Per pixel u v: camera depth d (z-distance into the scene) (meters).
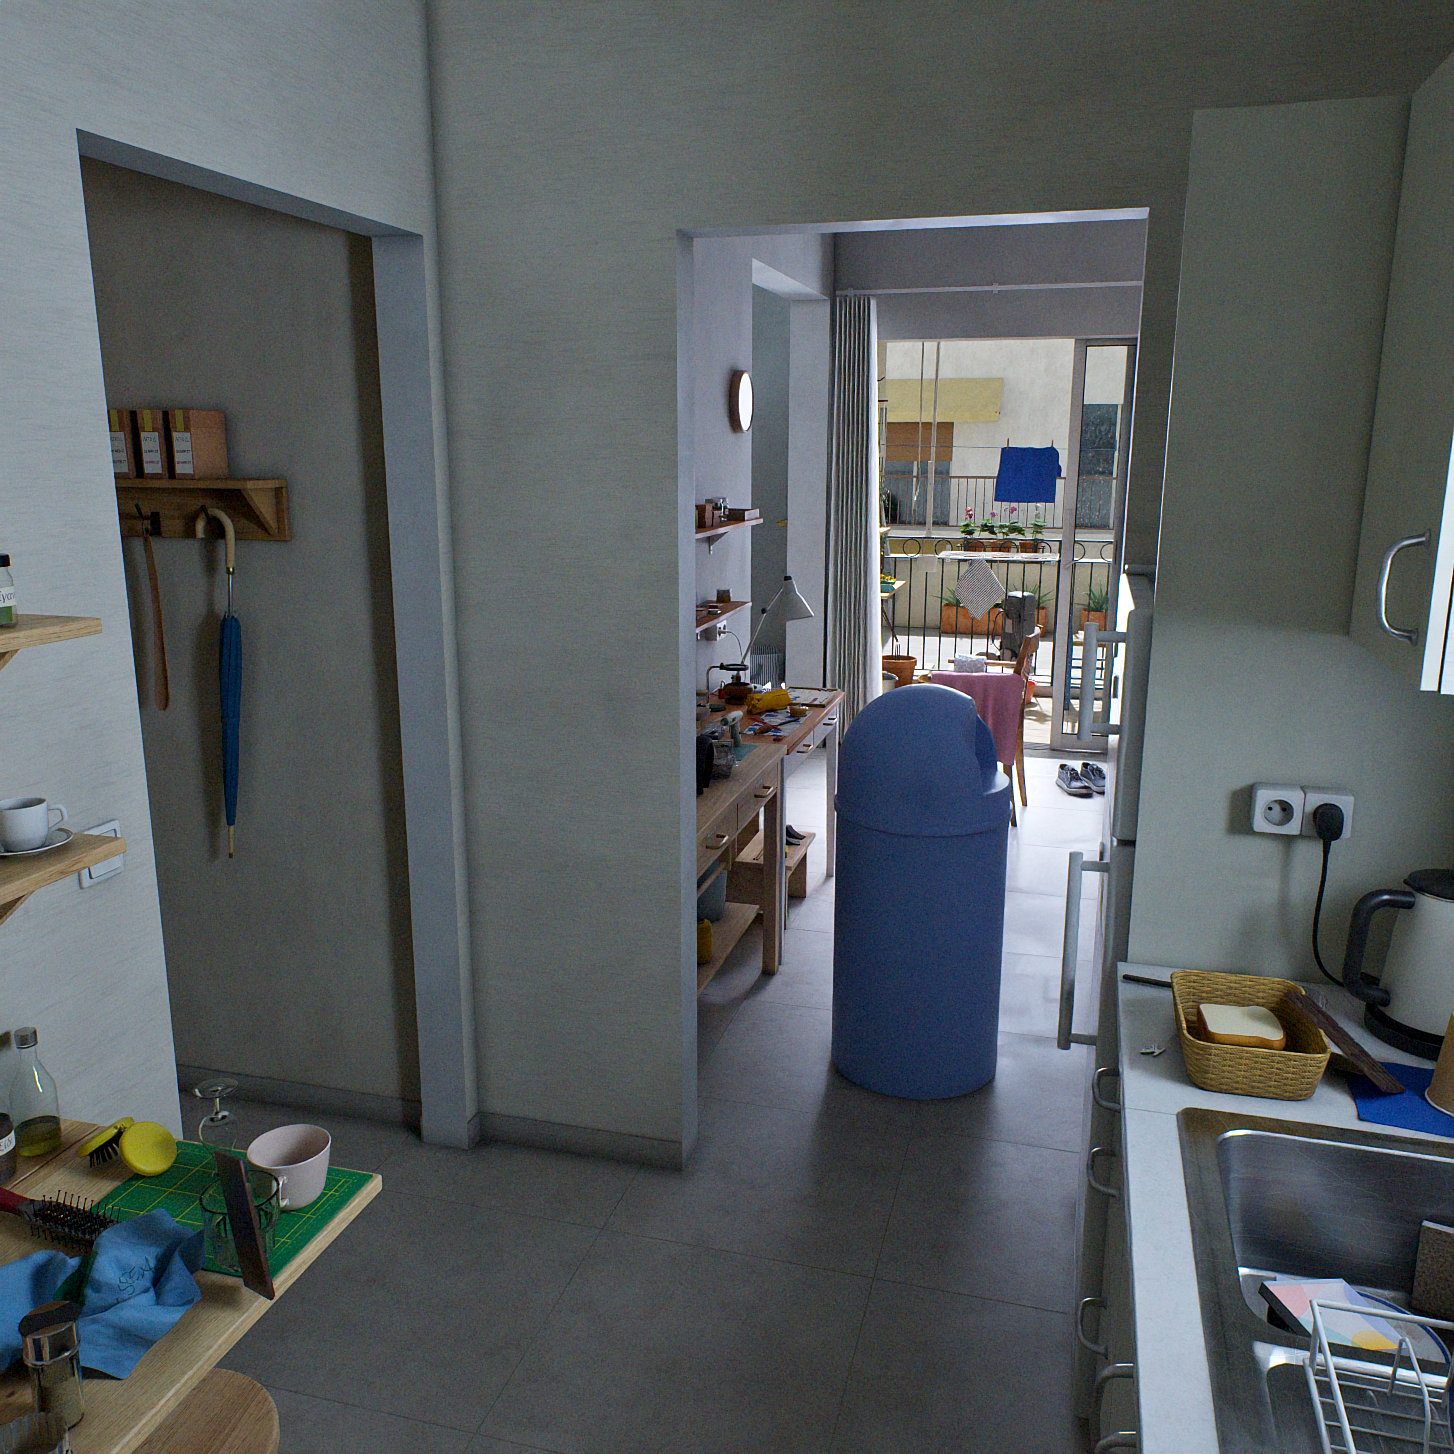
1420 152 1.544
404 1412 2.240
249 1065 3.270
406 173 2.522
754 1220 2.786
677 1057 2.917
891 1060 3.288
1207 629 1.816
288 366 2.811
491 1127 3.095
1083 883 4.903
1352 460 1.719
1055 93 2.277
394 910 3.045
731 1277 2.598
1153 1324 1.154
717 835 3.266
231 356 2.845
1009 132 2.311
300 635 2.952
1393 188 1.640
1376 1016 1.737
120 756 1.864
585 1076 2.997
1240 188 1.687
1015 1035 3.652
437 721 2.833
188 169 1.975
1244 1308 1.173
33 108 1.647
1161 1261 1.242
